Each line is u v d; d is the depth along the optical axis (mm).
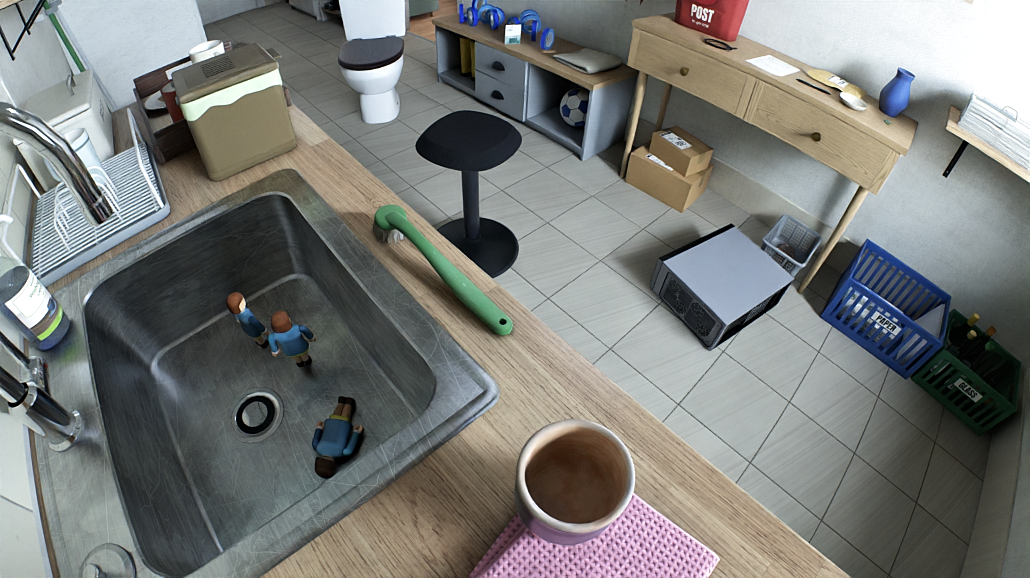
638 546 340
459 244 1783
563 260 1872
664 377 1517
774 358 1581
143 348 602
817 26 1490
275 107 672
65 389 398
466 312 525
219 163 658
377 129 2525
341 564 332
